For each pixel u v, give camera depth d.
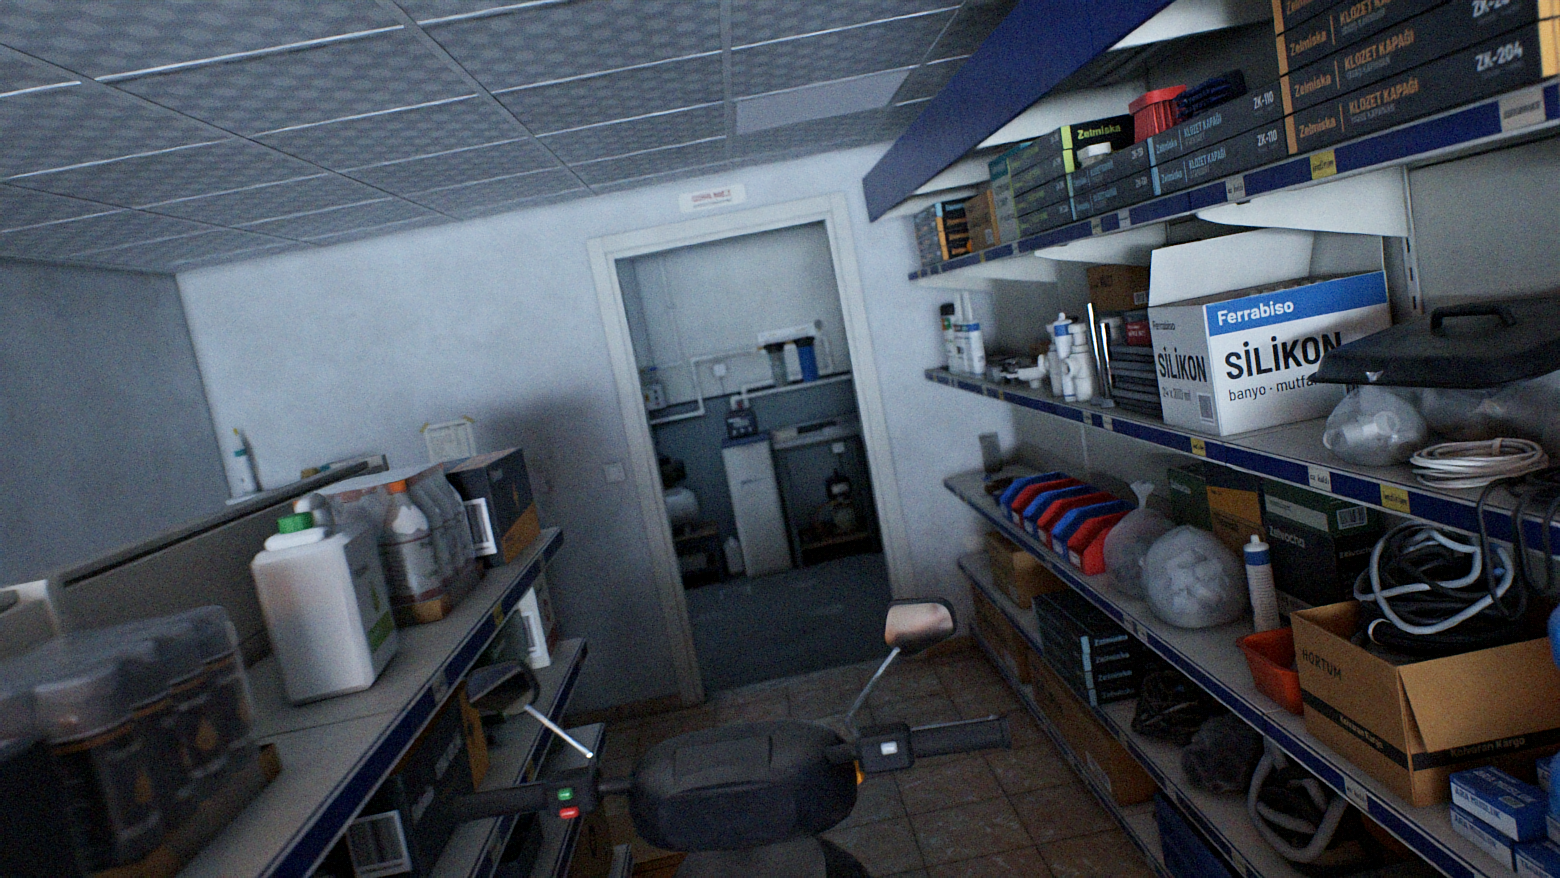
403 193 3.751
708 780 1.290
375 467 2.492
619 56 2.507
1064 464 4.215
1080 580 2.951
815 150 4.577
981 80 2.515
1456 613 1.577
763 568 7.210
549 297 4.750
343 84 2.322
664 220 4.738
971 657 4.908
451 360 4.758
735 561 7.435
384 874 1.482
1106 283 3.050
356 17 1.926
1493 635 1.571
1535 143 1.546
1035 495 3.735
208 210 3.417
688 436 7.652
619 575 4.898
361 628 1.467
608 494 4.856
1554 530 1.137
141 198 3.069
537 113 2.927
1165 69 2.670
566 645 2.563
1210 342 1.918
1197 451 2.004
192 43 1.906
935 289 4.828
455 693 1.794
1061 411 2.827
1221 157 1.649
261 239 4.179
